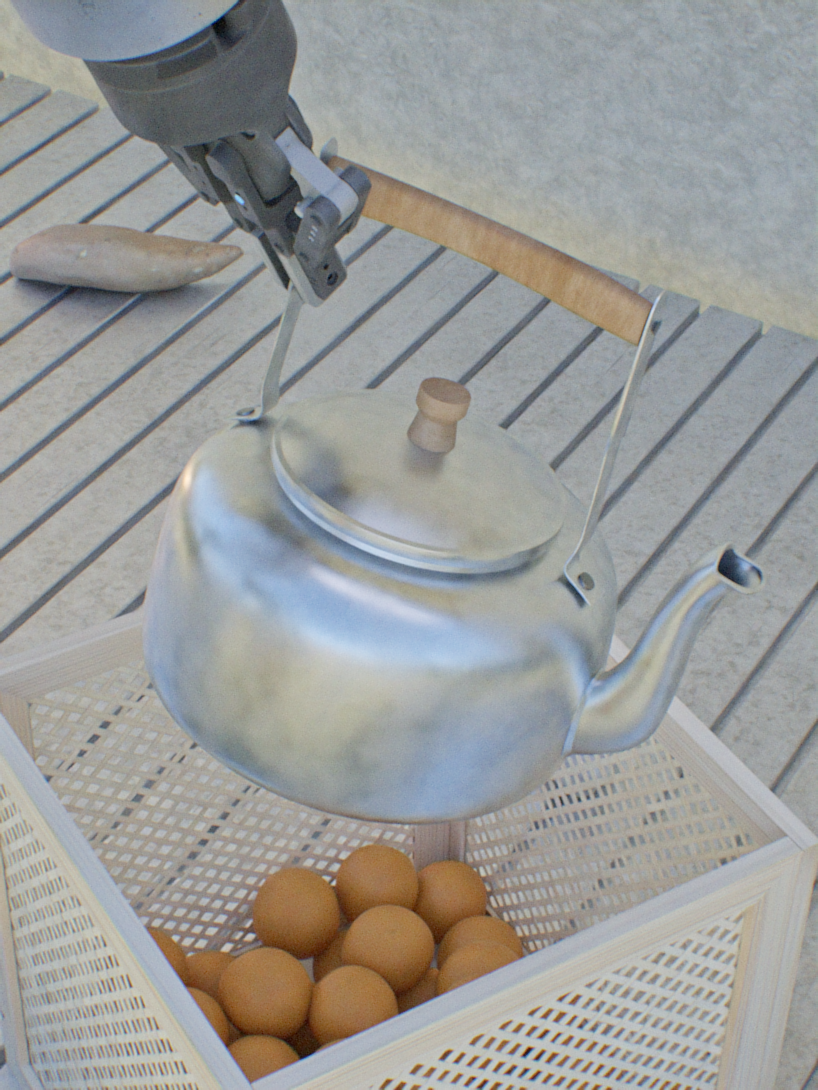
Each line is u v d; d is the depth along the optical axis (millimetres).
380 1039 955
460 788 942
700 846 1133
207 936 1329
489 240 907
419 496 927
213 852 1289
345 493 924
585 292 896
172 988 973
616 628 1616
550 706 942
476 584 922
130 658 1163
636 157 2049
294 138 856
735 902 1038
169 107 823
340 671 904
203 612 930
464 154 2154
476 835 1458
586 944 997
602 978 1026
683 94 1986
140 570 1653
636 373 900
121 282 1907
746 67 1937
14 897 1187
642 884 1201
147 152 2118
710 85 1966
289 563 911
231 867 1306
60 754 1180
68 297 1927
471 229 908
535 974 984
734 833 1100
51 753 1176
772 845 1045
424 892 1348
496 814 1333
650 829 1172
